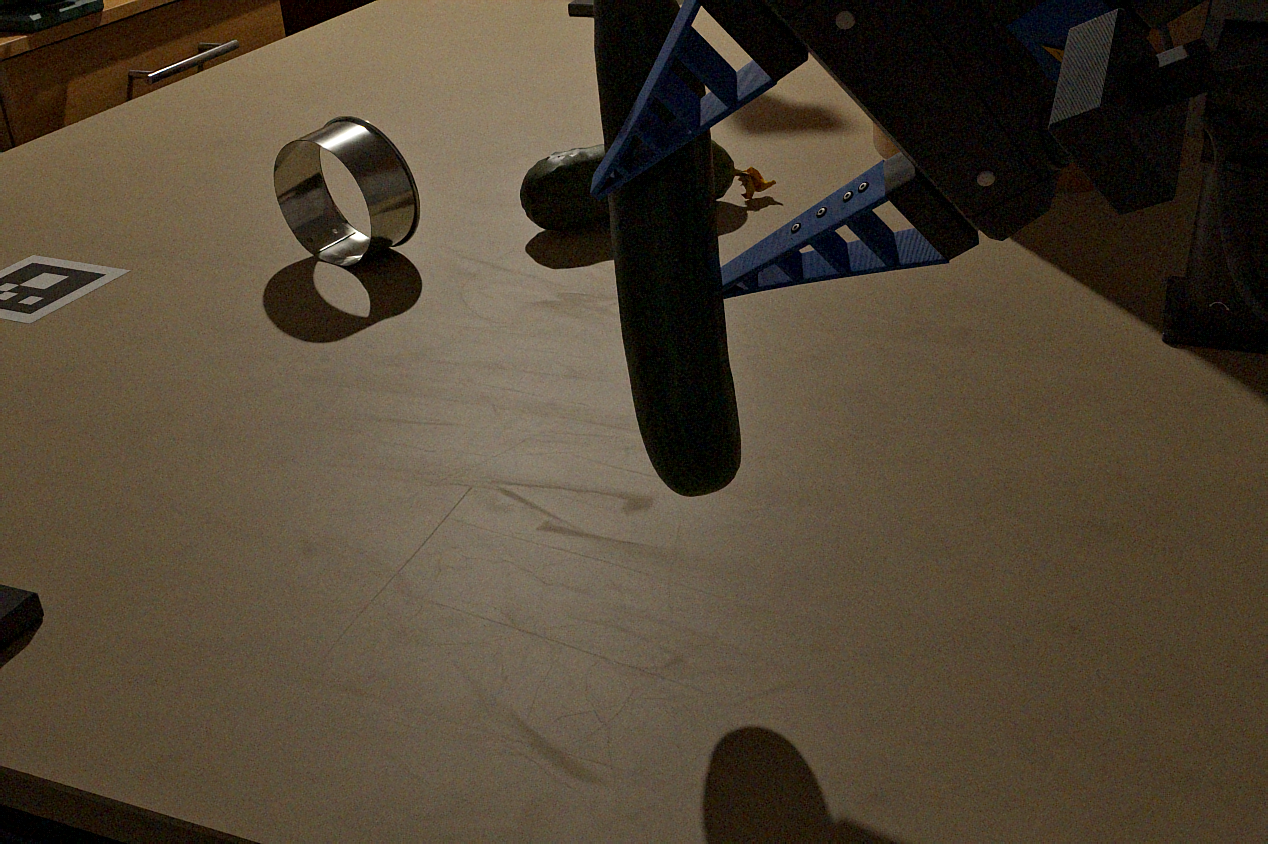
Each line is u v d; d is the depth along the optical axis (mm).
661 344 447
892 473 562
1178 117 333
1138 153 316
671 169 448
